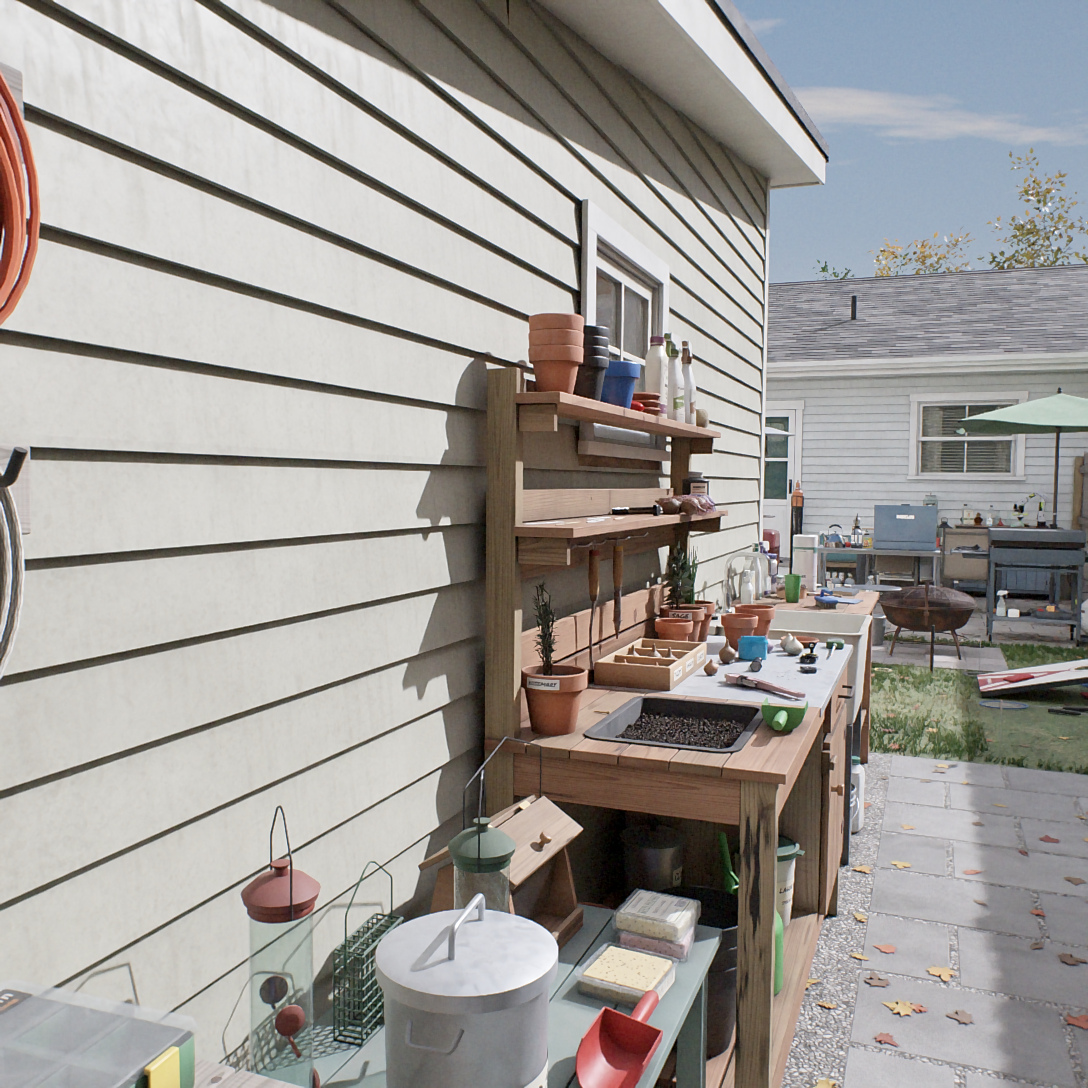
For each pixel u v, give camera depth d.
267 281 1.350
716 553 4.238
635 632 2.925
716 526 3.305
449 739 1.917
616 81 2.777
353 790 1.599
